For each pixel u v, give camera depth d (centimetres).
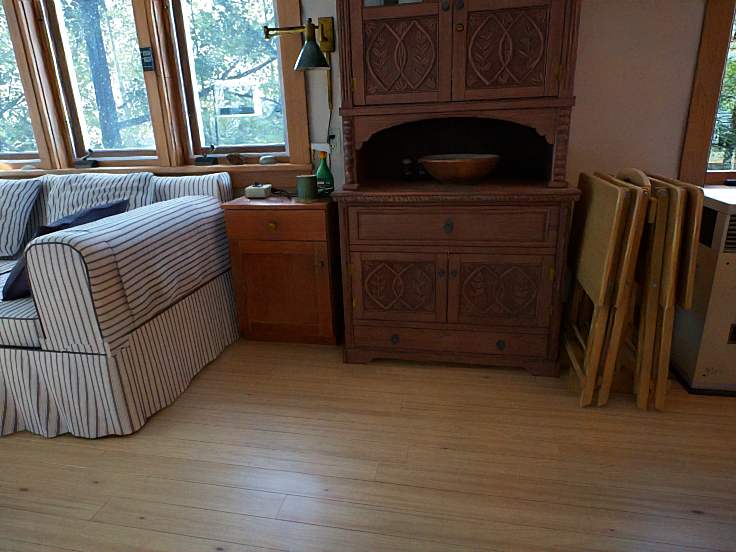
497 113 156.1
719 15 164.9
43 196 224.9
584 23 175.2
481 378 176.8
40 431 152.9
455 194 161.0
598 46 176.5
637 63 175.7
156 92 215.0
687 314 166.4
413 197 163.8
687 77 173.8
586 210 161.0
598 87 180.6
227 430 152.4
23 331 149.2
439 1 149.3
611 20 173.2
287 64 199.6
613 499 119.0
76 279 135.7
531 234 161.6
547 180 178.6
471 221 164.4
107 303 141.5
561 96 150.6
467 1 147.8
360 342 188.7
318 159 211.6
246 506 121.5
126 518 119.3
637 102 179.5
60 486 131.1
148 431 153.5
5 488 131.1
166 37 214.7
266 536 112.4
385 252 175.0
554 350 172.7
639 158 185.3
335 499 122.6
